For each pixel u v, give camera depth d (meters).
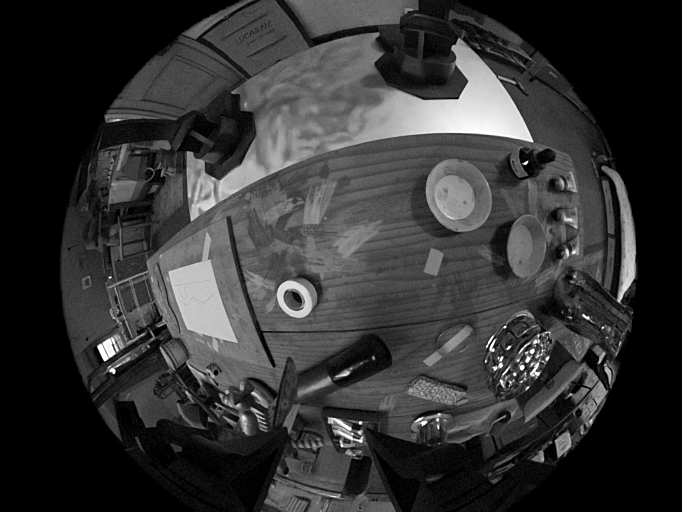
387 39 0.153
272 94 0.276
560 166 0.108
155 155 0.947
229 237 0.250
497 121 0.198
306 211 0.223
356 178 0.201
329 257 0.233
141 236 1.528
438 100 0.222
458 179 0.171
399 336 0.241
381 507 0.568
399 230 0.207
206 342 0.354
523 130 0.180
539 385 0.150
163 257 0.327
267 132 0.308
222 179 0.359
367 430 0.084
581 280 0.100
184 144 0.211
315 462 1.027
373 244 0.217
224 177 0.357
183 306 0.343
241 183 0.351
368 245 0.219
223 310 0.294
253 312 0.287
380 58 0.201
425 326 0.229
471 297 0.206
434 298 0.217
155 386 1.393
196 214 0.406
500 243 0.180
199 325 0.339
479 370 0.229
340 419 0.295
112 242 0.720
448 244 0.198
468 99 0.201
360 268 0.228
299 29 0.355
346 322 0.252
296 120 0.290
